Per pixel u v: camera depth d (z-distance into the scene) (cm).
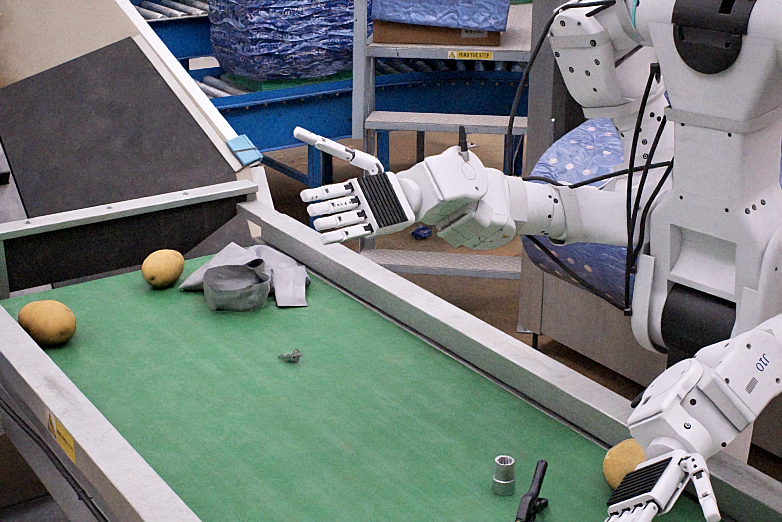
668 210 166.3
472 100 504.4
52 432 168.2
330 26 475.9
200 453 165.2
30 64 310.0
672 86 158.2
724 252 164.9
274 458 164.0
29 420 201.3
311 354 195.5
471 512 151.4
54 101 305.9
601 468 161.6
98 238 239.5
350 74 493.3
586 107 175.3
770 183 160.5
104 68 308.2
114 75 307.5
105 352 196.2
